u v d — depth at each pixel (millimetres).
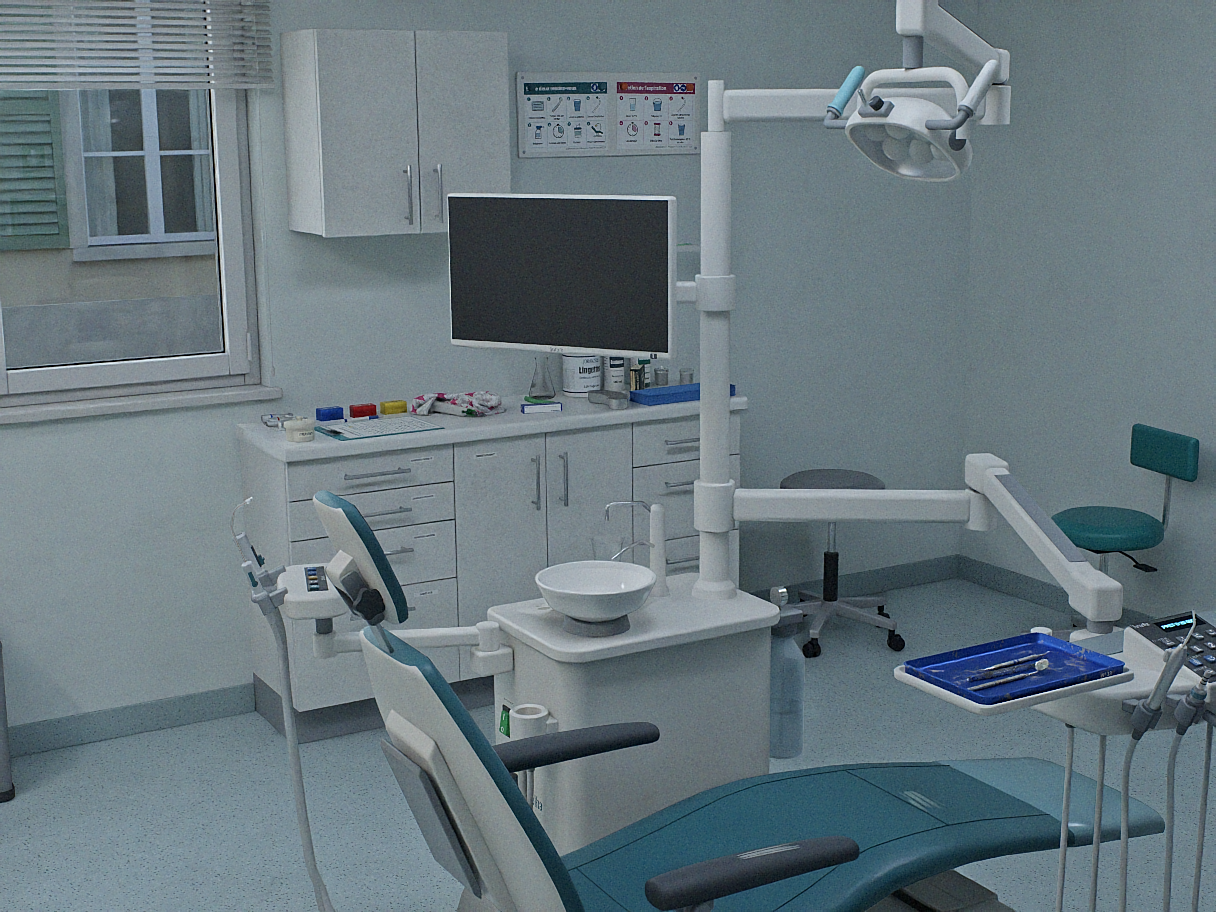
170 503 4803
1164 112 5315
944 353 6185
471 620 4910
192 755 4693
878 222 5923
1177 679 2636
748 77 5543
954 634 5705
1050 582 5988
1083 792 3241
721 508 3449
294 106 4686
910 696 5107
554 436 4944
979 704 2344
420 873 3949
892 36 5812
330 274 4927
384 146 4636
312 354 4941
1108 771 4515
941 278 6115
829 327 5894
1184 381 5365
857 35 5736
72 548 4683
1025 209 5890
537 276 3300
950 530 6355
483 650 3355
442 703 2384
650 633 3267
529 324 3329
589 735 3037
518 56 5110
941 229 6075
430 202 4734
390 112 4627
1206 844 4062
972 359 6211
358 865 3995
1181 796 4347
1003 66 3386
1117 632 2865
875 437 6088
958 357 6224
